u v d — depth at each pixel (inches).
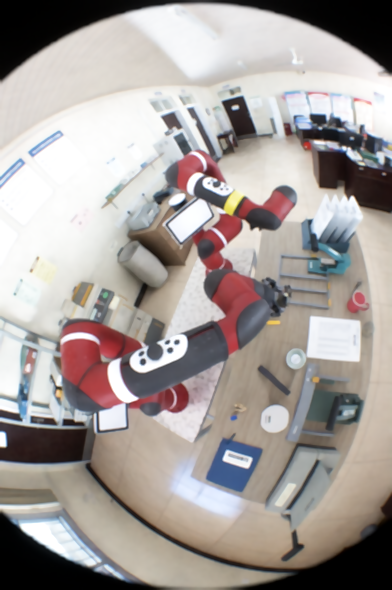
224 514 25.33
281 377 26.01
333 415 13.46
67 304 47.41
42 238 43.13
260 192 98.73
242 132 179.73
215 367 33.93
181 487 38.24
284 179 96.25
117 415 18.33
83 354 10.96
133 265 75.20
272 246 39.66
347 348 22.08
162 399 23.09
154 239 77.75
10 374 30.97
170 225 28.20
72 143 38.06
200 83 85.04
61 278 53.85
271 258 38.25
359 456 19.20
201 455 23.77
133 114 56.40
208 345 10.29
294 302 30.57
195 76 59.11
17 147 16.98
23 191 29.24
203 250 32.73
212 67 44.32
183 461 45.35
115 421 17.50
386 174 30.63
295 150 115.24
